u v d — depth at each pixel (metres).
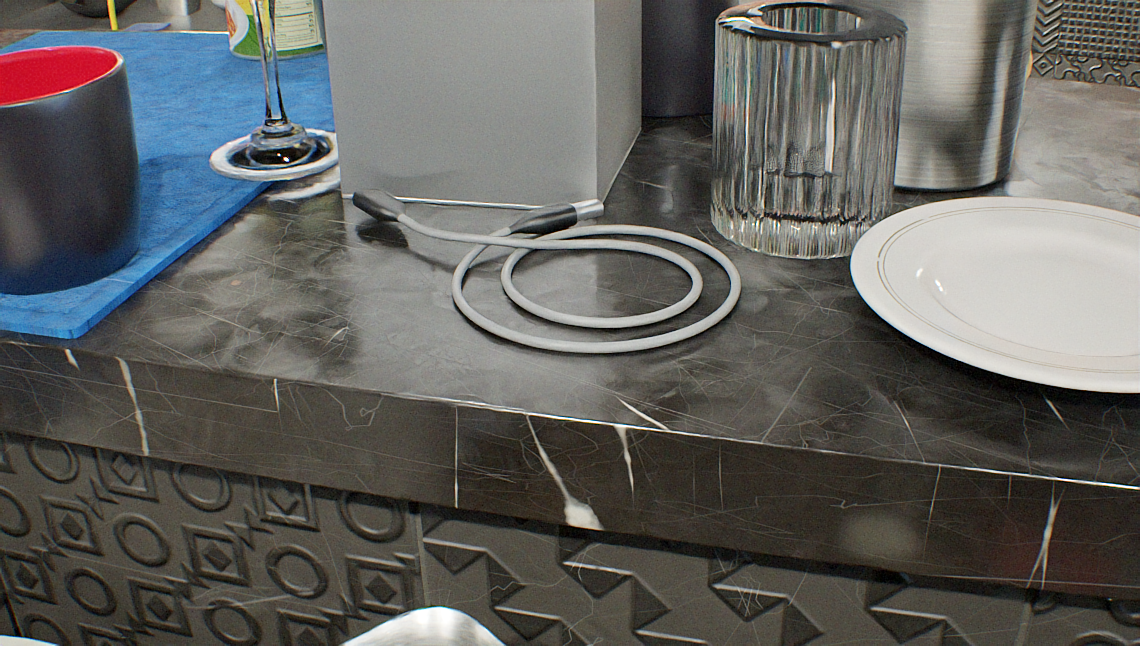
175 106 0.692
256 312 0.468
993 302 0.449
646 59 0.651
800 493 0.389
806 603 0.434
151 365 0.436
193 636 0.533
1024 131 0.641
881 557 0.392
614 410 0.402
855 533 0.390
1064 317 0.437
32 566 0.543
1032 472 0.365
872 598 0.425
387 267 0.501
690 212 0.546
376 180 0.561
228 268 0.504
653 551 0.441
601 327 0.450
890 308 0.426
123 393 0.447
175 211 0.550
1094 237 0.487
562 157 0.537
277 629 0.515
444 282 0.488
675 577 0.444
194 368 0.432
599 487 0.408
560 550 0.452
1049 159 0.603
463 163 0.548
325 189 0.580
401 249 0.517
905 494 0.379
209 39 0.827
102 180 0.467
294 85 0.720
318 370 0.428
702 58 0.652
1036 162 0.599
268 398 0.428
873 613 0.428
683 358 0.431
